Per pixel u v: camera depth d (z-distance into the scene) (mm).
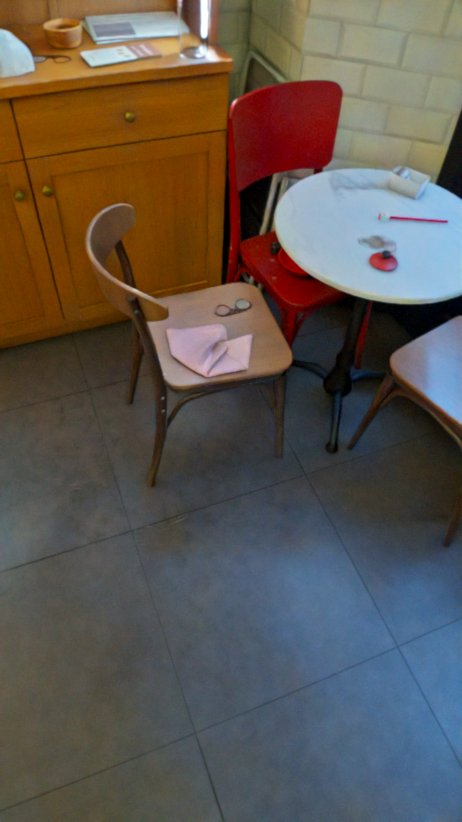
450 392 1522
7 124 1508
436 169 1874
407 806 1314
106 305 2126
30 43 1603
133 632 1540
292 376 2144
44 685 1444
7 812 1268
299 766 1359
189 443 1934
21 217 1730
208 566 1668
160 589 1618
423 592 1648
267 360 1560
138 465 1870
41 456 1873
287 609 1600
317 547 1722
